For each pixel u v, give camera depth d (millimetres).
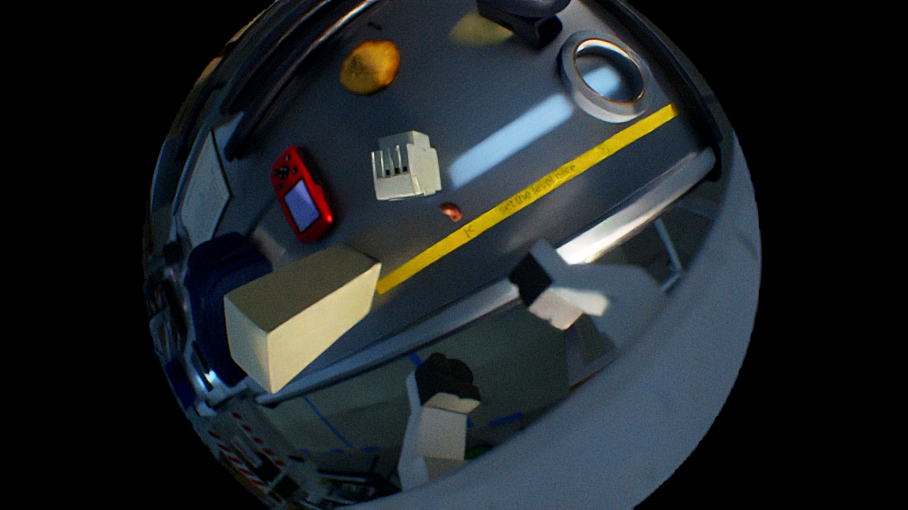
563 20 245
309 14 276
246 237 446
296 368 250
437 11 279
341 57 325
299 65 310
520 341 1299
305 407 1883
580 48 232
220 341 344
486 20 270
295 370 249
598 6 215
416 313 393
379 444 1769
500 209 333
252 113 334
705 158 226
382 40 298
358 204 373
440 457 79
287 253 424
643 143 270
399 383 1535
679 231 993
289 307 231
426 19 286
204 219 475
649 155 271
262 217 423
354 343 434
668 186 256
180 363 1006
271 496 2215
